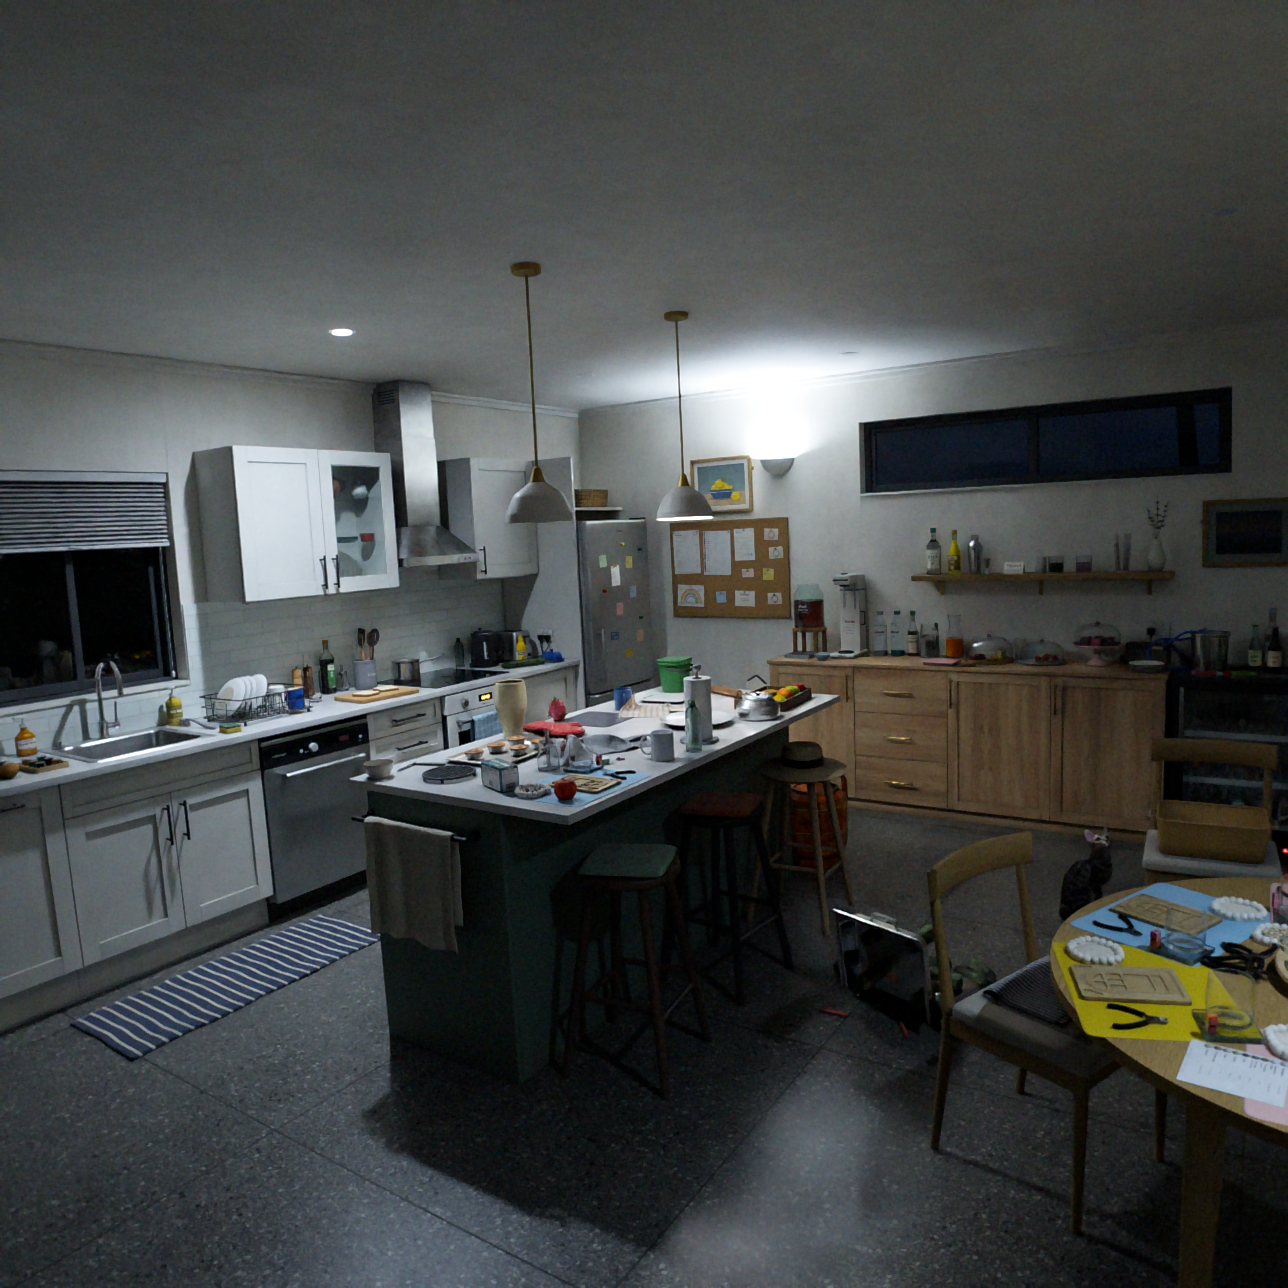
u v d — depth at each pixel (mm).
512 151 2178
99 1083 2952
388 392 5211
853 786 5537
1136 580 4968
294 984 3619
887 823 5263
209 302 3339
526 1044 2902
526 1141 2605
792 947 3763
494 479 5689
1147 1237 2108
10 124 1852
